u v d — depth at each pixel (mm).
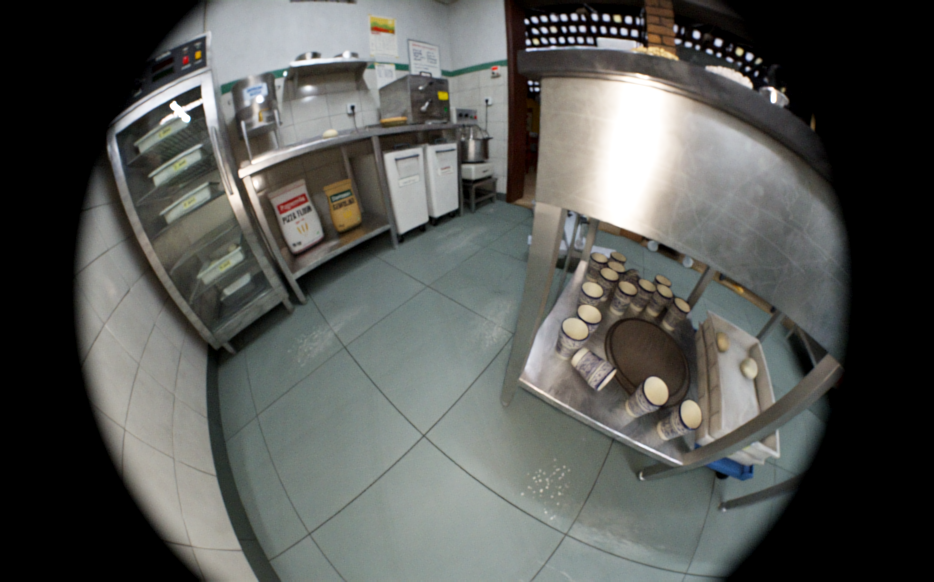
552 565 259
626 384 469
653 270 1262
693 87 64
